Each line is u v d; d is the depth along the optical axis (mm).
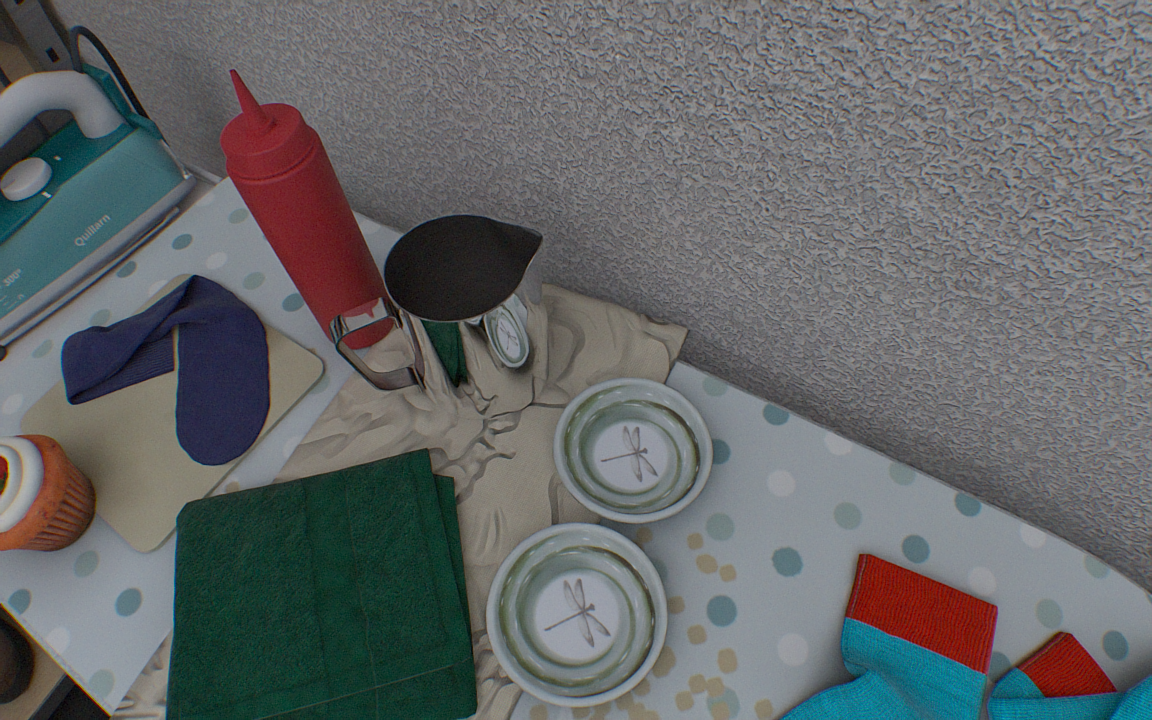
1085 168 276
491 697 355
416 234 393
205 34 558
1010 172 298
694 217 429
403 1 414
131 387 460
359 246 420
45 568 393
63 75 478
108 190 516
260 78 567
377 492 401
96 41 523
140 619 378
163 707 349
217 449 431
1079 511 442
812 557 393
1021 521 403
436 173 541
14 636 1079
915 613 366
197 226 549
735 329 494
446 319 475
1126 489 403
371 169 588
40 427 444
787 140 350
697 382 459
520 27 384
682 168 403
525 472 424
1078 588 377
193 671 341
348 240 407
